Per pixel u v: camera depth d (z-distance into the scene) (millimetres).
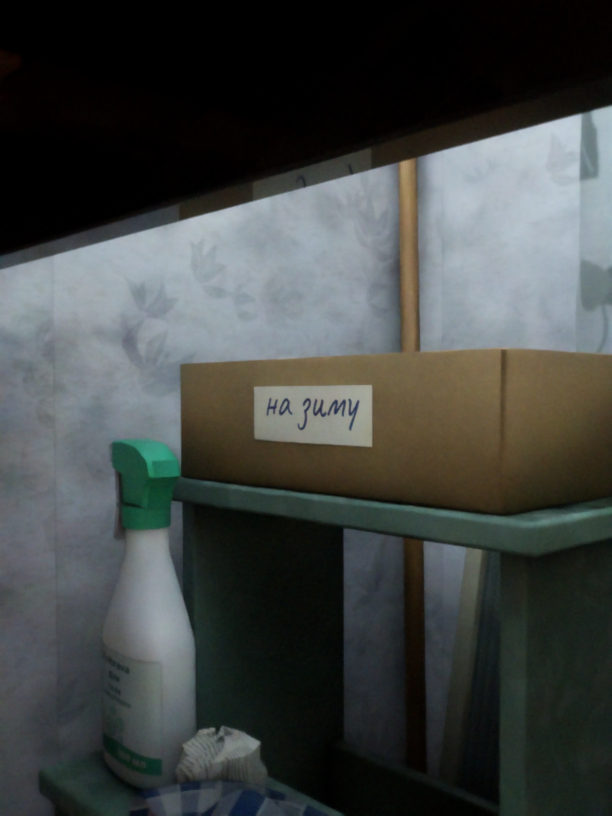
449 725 902
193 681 620
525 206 923
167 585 625
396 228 1042
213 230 851
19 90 365
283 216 915
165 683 603
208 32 264
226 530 729
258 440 628
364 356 547
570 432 519
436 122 200
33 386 723
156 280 806
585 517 484
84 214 325
